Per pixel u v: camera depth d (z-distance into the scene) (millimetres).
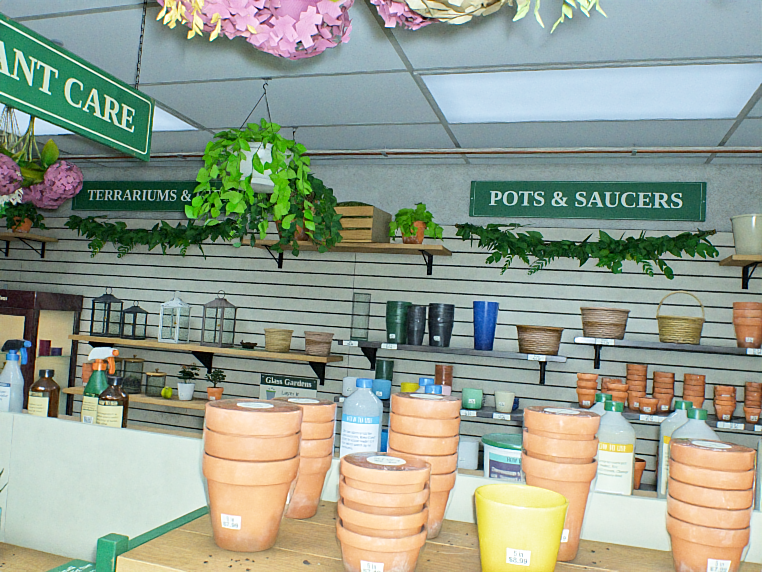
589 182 3430
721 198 3252
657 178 3347
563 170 3488
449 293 3605
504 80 2369
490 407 3426
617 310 3109
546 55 2149
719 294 3206
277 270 3906
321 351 3583
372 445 1370
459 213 3634
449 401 1069
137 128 1868
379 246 3438
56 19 2109
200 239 3963
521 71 2275
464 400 3279
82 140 3683
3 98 1422
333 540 1035
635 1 1756
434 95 2576
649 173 3360
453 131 3064
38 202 2283
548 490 943
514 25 1953
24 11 2060
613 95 2436
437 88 2498
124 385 3955
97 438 1431
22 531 1473
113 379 1581
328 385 3761
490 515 866
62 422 1462
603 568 983
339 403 3734
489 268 3544
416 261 3664
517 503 959
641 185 3354
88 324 4273
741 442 3129
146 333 4139
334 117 2974
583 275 3400
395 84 2511
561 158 3398
